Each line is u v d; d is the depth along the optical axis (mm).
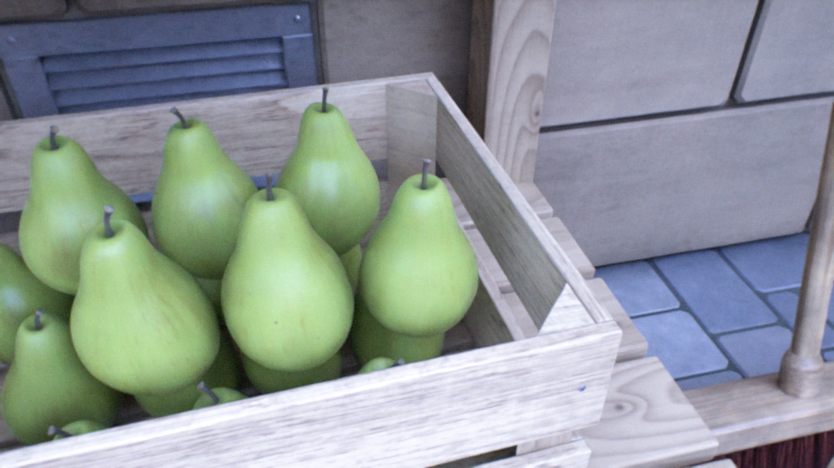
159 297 326
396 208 349
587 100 777
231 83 684
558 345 313
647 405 498
